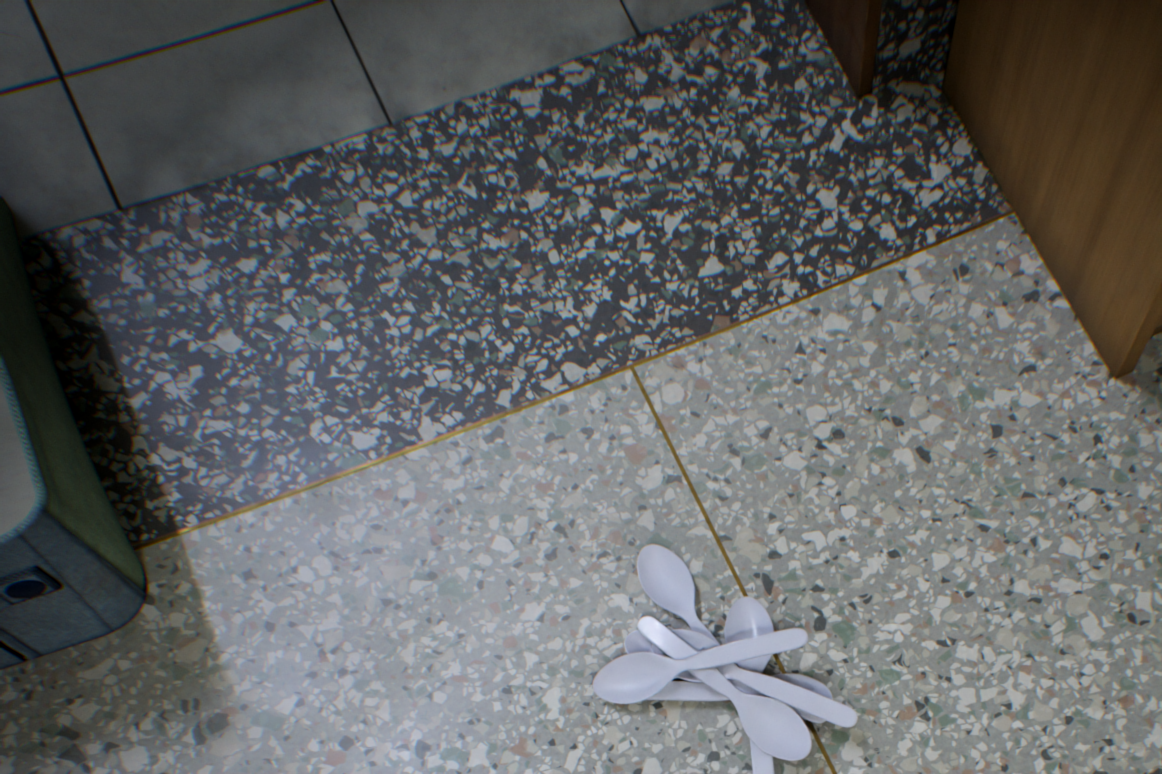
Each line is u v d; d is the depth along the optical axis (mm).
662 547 932
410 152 1040
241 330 992
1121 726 903
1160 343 995
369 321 996
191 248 1011
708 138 1048
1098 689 911
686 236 1022
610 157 1042
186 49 1064
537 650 917
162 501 948
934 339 996
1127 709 907
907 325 1000
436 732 898
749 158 1044
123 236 1013
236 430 966
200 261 1008
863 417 976
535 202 1029
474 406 975
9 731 896
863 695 909
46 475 810
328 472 957
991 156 1029
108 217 1018
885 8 993
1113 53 840
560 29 1077
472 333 994
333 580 931
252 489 952
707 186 1036
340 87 1057
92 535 851
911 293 1008
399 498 952
